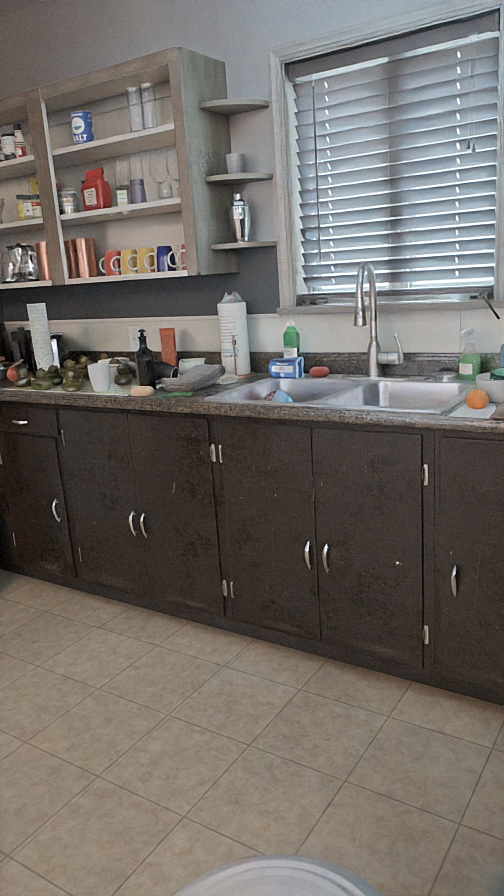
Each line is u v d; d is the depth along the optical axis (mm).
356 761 1894
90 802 1814
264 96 2559
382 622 2144
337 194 2561
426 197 2392
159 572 2635
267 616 2395
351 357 2620
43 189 2891
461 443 1860
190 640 2581
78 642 2624
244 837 1667
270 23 2476
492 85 2197
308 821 1701
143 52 2793
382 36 2280
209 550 2464
